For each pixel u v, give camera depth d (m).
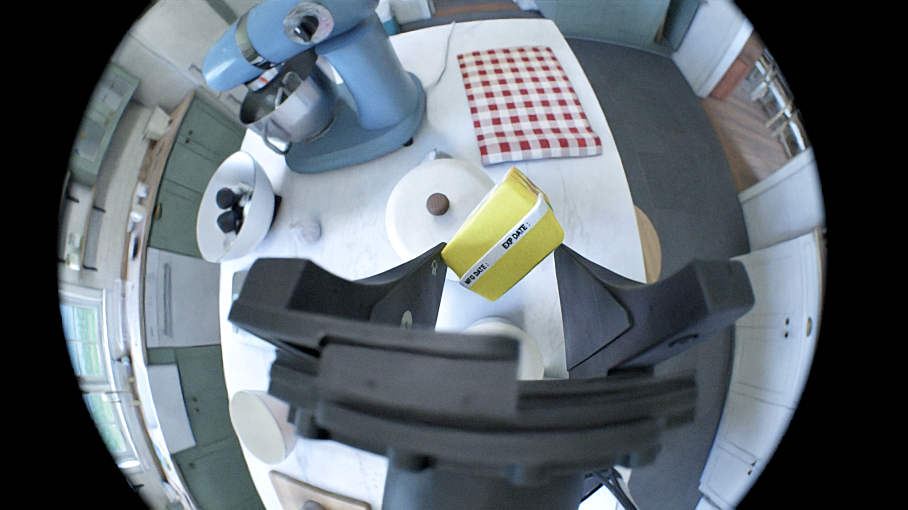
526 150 0.406
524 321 0.383
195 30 0.696
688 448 0.822
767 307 0.561
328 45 0.274
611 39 1.356
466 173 0.263
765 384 0.430
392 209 0.273
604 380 0.065
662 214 1.158
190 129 1.075
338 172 0.491
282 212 0.506
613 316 0.065
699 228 1.083
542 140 0.402
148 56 0.434
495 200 0.119
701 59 0.882
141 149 0.893
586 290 0.090
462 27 0.514
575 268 0.104
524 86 0.443
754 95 0.938
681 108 1.200
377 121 0.434
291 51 0.249
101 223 0.579
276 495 0.377
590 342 0.083
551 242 0.119
